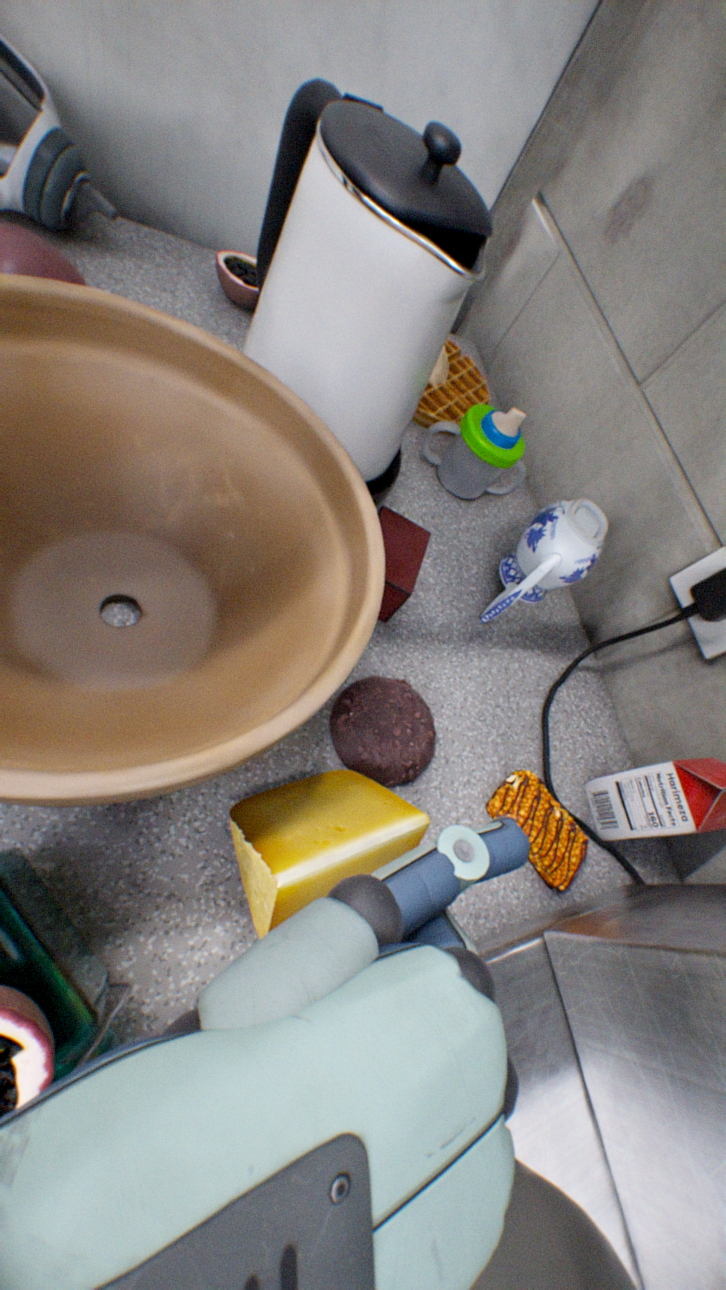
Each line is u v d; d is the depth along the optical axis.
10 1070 0.144
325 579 0.311
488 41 0.443
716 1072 0.227
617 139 0.489
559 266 0.558
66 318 0.268
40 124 0.380
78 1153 0.058
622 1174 0.274
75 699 0.283
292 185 0.368
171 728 0.265
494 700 0.446
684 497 0.446
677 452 0.447
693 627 0.431
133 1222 0.054
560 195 0.553
